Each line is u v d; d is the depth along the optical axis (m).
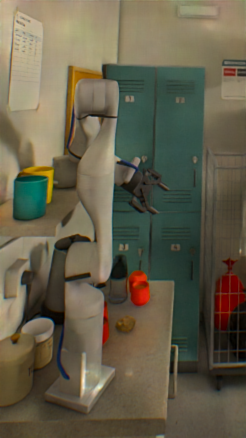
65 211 0.946
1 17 0.986
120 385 0.907
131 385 0.908
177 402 1.906
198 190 2.145
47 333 0.967
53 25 1.369
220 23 2.712
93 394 0.857
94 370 0.877
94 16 1.964
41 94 1.274
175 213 2.128
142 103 2.160
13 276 1.028
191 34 2.693
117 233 2.100
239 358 2.036
